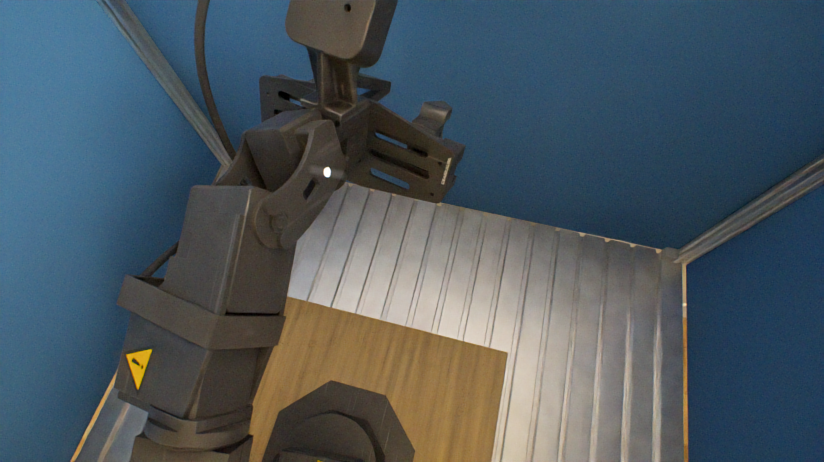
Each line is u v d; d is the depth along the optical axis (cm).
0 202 44.8
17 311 49.1
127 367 20.9
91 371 61.8
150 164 64.2
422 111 30.0
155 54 58.5
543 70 45.3
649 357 65.5
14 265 47.6
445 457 59.8
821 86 39.0
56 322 54.4
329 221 76.6
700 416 59.0
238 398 20.8
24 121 45.3
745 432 50.3
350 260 74.7
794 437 43.7
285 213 20.9
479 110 53.3
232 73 59.2
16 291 48.5
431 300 70.1
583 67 43.7
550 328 67.7
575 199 65.6
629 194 60.9
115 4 50.5
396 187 29.6
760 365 50.3
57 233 51.9
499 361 64.9
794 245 49.3
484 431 61.0
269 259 20.9
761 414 48.6
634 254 72.8
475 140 58.8
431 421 61.7
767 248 53.5
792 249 49.4
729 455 52.1
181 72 62.0
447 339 66.5
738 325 55.5
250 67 57.1
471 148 60.7
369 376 64.5
